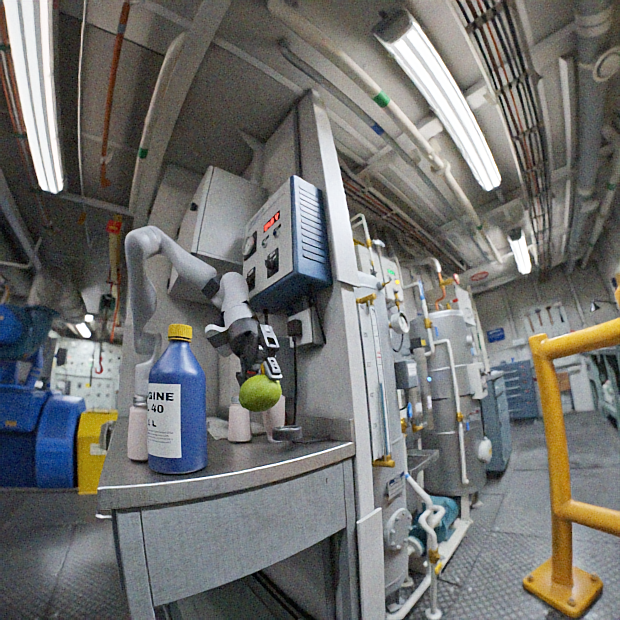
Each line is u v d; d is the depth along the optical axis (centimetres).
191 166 129.7
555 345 66.8
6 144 75.6
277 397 37.0
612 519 35.4
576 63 60.2
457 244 235.8
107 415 185.2
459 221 170.6
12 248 152.3
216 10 51.9
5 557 48.9
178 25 58.6
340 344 55.3
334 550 43.1
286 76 86.9
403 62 68.6
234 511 28.1
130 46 60.5
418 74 70.0
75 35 48.8
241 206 90.7
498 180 122.5
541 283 306.9
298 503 34.6
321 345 60.1
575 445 149.0
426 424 122.1
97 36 52.4
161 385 30.3
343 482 42.0
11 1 24.5
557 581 42.2
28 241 143.4
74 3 39.2
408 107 102.1
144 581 17.2
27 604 34.8
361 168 140.7
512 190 154.4
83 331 394.9
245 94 93.2
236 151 125.0
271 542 29.2
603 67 43.8
